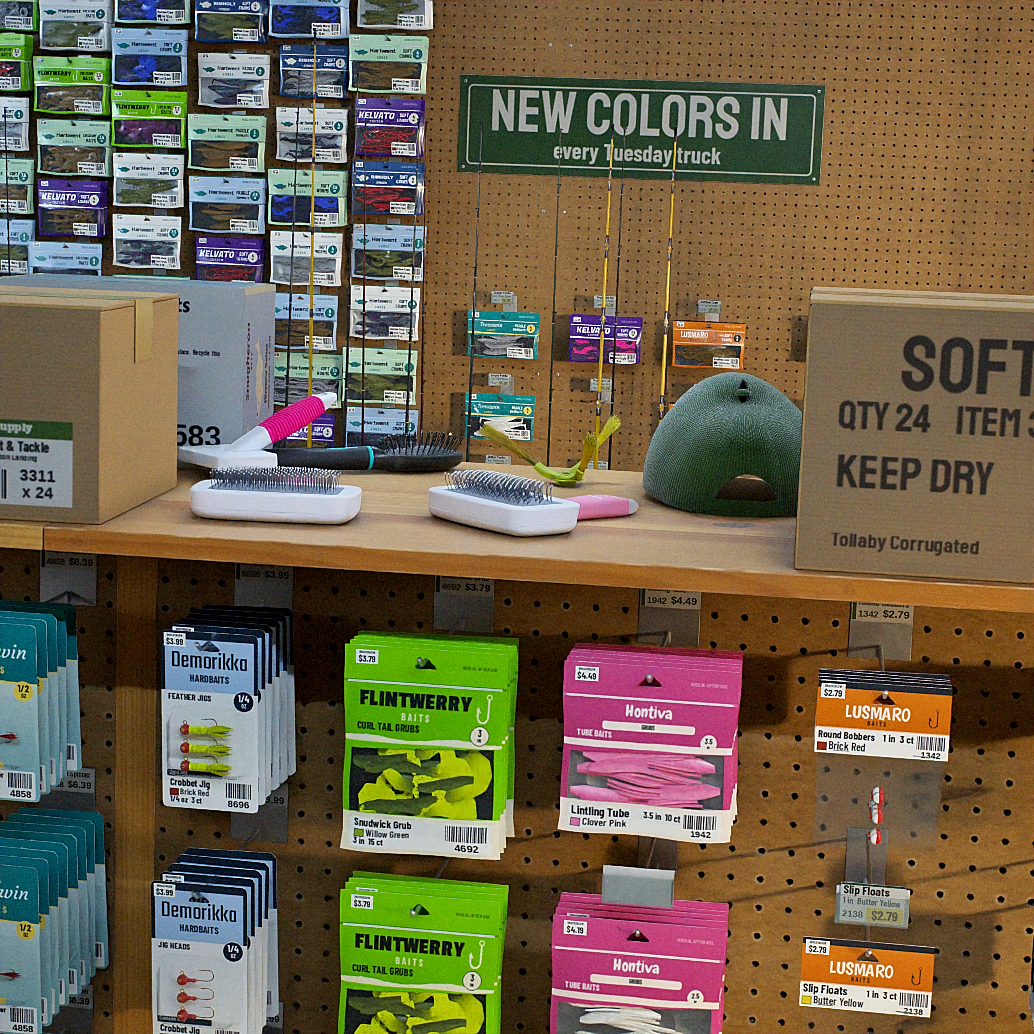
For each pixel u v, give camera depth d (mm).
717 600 1809
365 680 1684
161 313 1799
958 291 5205
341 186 5280
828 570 1577
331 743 1878
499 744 1676
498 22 5273
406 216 5377
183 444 1999
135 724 1901
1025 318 1529
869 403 1554
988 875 1809
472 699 1674
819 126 5192
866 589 1559
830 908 1834
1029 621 1773
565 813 1670
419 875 1884
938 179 5174
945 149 5161
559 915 1678
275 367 5417
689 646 1818
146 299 1748
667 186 5271
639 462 5382
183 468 2001
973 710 1791
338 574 1854
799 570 1577
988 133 5141
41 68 5347
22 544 1650
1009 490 1548
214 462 1902
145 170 5343
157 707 1897
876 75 5159
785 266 5257
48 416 1652
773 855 1834
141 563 1878
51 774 1784
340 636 1862
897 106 5163
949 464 1552
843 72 5169
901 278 5221
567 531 1698
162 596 1881
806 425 1563
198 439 1997
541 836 1862
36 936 1758
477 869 1875
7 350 1648
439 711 1678
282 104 5386
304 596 1862
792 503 1838
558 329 5363
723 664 1667
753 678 1814
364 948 1722
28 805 1929
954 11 5111
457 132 5327
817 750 1628
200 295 1976
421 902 1712
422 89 5191
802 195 5226
